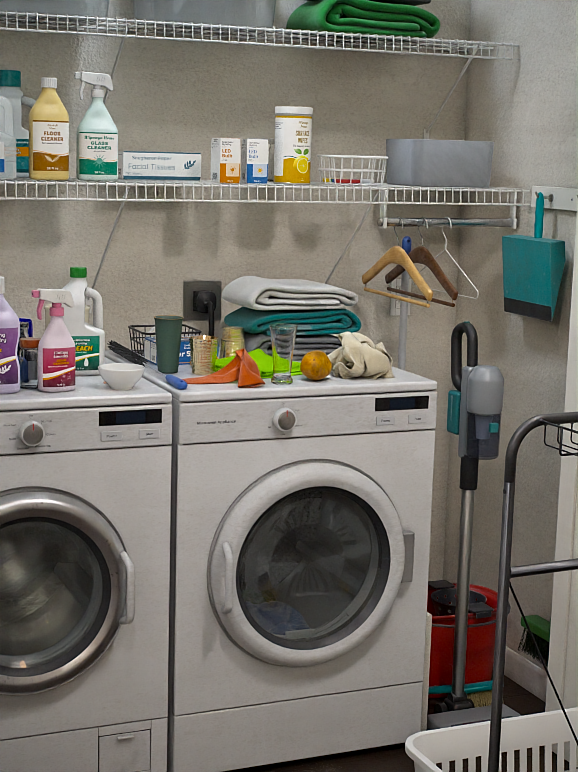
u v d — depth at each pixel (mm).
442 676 3950
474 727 3126
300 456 3358
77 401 3114
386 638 3540
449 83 4227
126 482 3194
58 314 3147
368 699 3551
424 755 3078
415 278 3771
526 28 3936
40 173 3449
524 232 3988
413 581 3543
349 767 3513
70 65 3770
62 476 3132
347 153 4134
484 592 4156
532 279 3812
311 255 4144
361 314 4242
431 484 3516
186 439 3230
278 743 3469
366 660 3528
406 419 3451
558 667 3560
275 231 4086
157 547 3251
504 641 2230
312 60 4041
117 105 3839
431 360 4365
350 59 4087
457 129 4264
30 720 3200
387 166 4016
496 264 4135
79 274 3375
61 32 3451
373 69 4121
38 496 3083
